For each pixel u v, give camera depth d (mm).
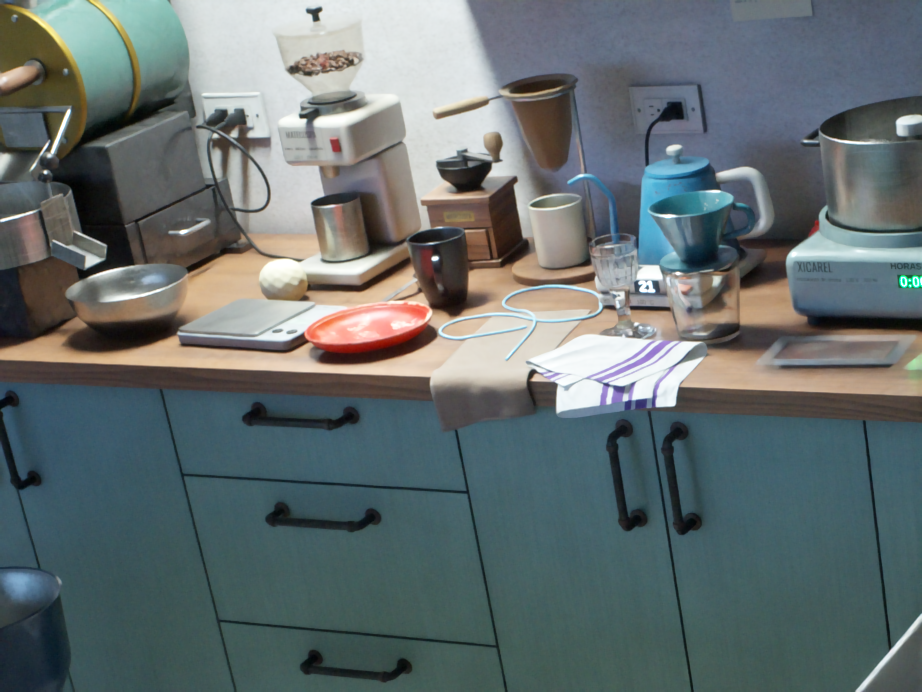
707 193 3209
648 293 3370
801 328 3224
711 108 3576
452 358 3276
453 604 3452
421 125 3798
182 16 3894
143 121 3774
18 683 1787
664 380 3091
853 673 3218
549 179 3746
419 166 3834
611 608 3338
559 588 3360
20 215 3518
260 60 3869
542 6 3617
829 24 3440
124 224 3698
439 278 3436
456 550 3406
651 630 3326
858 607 3168
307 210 3963
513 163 3760
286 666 3643
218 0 3851
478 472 3327
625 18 3569
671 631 3313
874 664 3198
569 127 3509
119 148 3672
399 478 3390
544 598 3379
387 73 3782
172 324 3594
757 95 3536
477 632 3457
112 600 3733
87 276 3774
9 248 3522
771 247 3590
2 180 3657
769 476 3134
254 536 3552
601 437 3216
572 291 3506
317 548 3511
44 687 1807
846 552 3137
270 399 3423
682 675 3339
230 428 3477
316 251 3876
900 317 3165
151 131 3734
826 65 3470
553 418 3235
